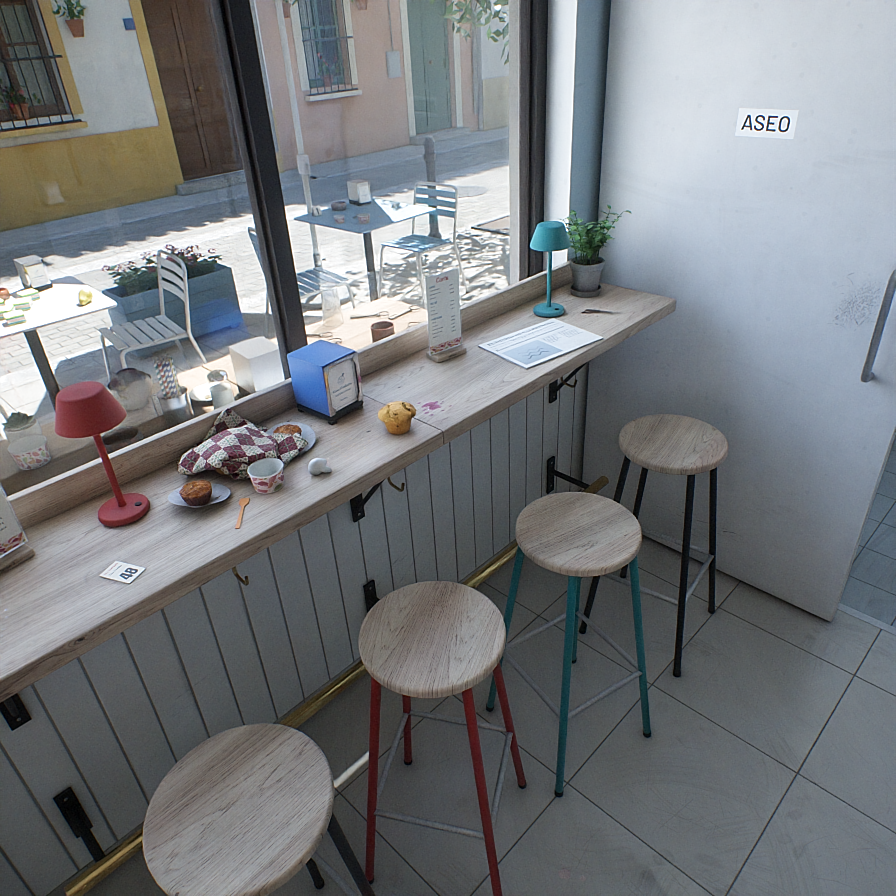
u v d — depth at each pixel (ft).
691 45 6.348
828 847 5.786
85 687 5.141
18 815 5.098
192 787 3.881
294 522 4.368
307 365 5.132
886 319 5.997
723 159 6.562
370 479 4.739
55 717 5.045
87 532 4.296
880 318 5.999
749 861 5.724
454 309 6.115
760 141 6.273
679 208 7.059
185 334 12.735
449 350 6.226
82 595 3.812
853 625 7.799
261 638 6.276
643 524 9.174
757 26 5.920
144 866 5.943
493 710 7.093
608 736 6.772
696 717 6.901
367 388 5.783
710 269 7.094
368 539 6.880
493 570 7.402
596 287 7.331
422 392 5.669
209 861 3.530
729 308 7.123
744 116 6.279
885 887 5.507
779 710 6.920
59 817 5.360
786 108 6.020
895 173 5.663
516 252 8.182
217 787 3.876
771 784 6.276
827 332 6.545
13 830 5.110
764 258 6.672
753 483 7.765
